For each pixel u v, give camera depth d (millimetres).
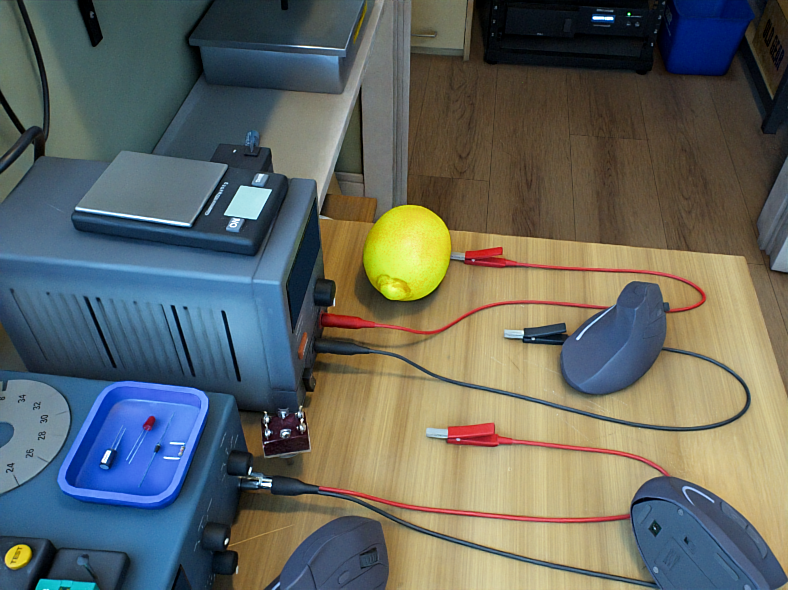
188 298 478
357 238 715
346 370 600
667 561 463
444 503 517
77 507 416
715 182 2029
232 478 484
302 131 970
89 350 533
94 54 780
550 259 696
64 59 726
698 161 2098
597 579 481
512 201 1965
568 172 2058
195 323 495
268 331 491
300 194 520
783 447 552
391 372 599
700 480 532
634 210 1941
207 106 1011
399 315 644
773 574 467
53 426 451
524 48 2564
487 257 680
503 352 615
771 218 1784
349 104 1019
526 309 650
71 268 473
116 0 815
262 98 1027
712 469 539
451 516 511
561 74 2439
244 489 498
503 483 529
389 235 614
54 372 558
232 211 480
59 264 472
